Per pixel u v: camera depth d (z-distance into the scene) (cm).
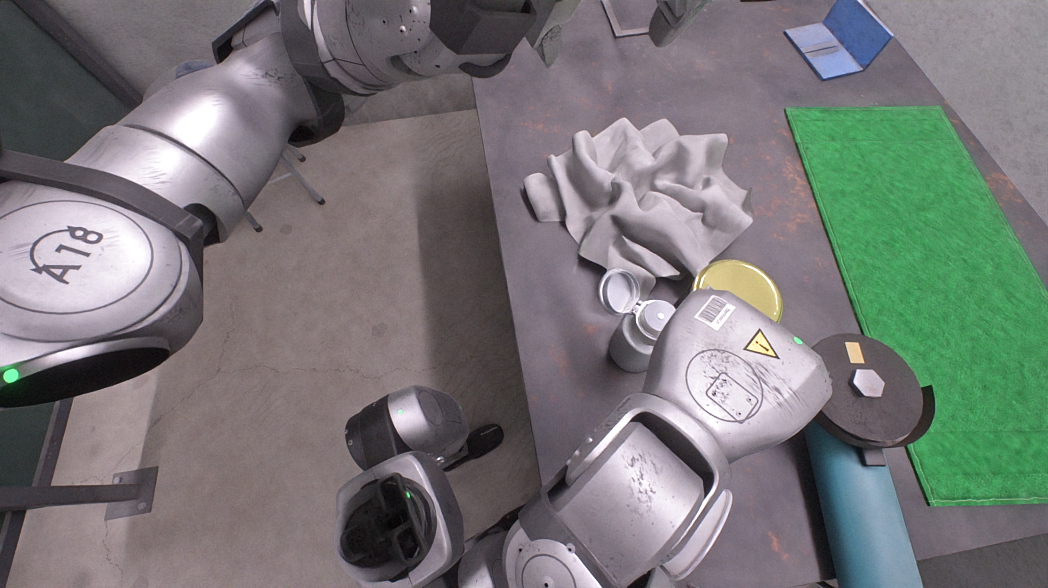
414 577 41.8
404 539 38.2
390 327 133.7
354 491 45.0
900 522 35.4
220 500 113.9
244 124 22.4
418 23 17.5
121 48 128.7
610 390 45.7
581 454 19.2
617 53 67.6
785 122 61.2
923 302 49.0
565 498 18.4
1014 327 47.7
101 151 18.5
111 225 16.9
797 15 71.0
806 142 59.0
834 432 36.7
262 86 24.8
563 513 18.4
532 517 19.0
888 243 52.3
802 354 21.5
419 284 139.7
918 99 62.8
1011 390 44.8
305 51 22.1
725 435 19.2
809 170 57.0
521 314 49.4
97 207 17.0
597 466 17.7
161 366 129.2
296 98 26.1
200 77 22.1
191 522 111.8
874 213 54.1
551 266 51.9
